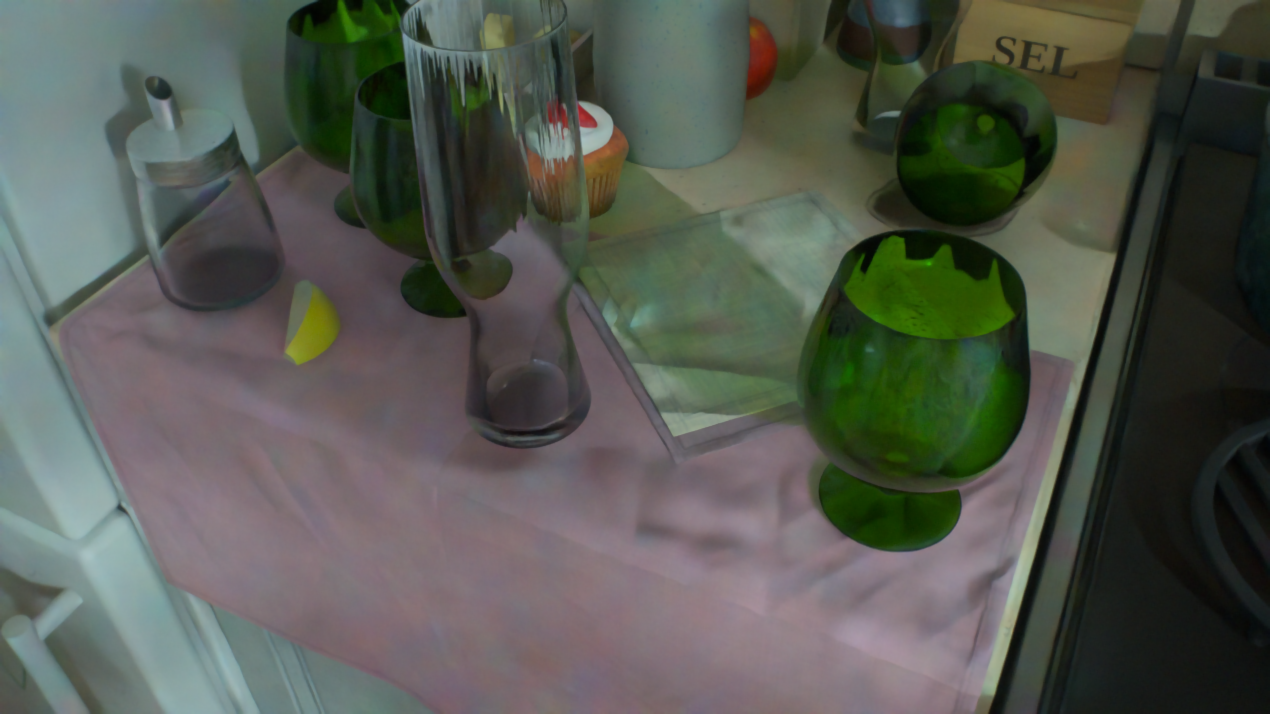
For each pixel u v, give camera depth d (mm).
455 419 611
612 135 744
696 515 555
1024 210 759
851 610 509
